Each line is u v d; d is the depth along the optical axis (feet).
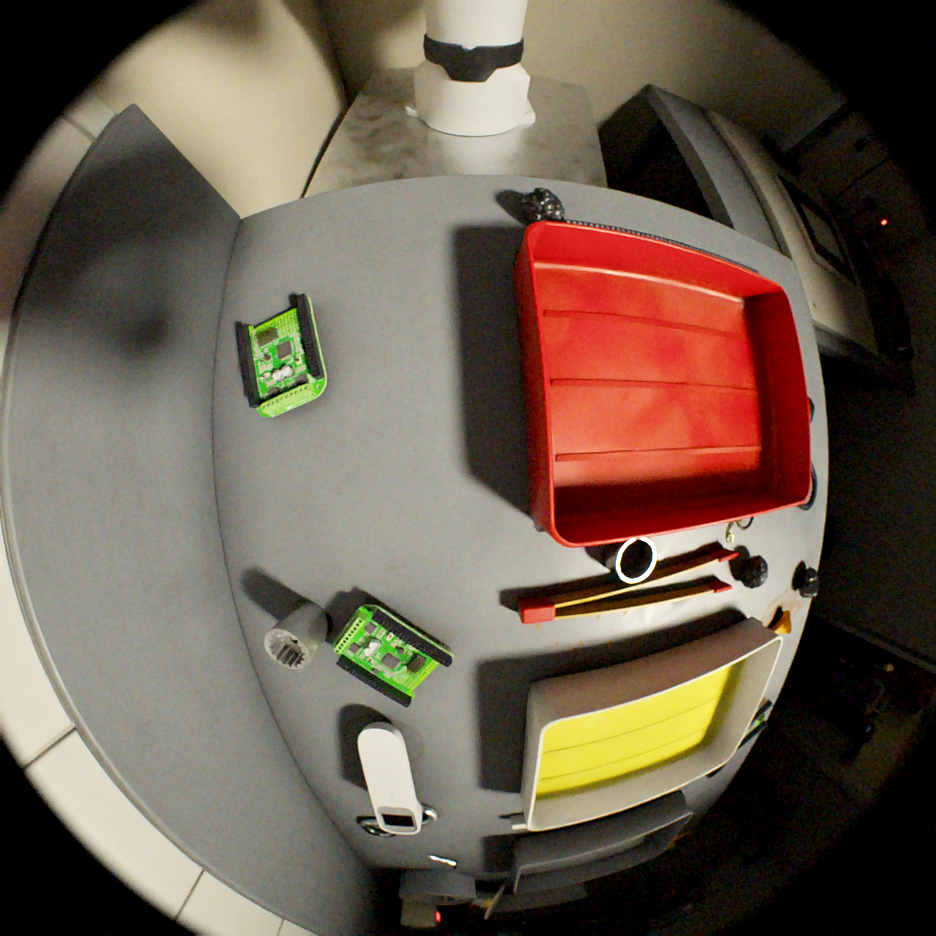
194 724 0.365
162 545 0.431
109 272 0.247
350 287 0.617
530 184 0.612
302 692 0.654
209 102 0.290
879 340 0.955
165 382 0.451
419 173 0.923
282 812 0.476
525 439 0.638
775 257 0.630
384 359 0.626
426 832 0.693
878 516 1.887
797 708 3.412
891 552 1.539
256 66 0.342
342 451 0.632
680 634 0.669
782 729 2.692
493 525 0.644
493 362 0.631
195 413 0.553
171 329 0.446
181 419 0.507
